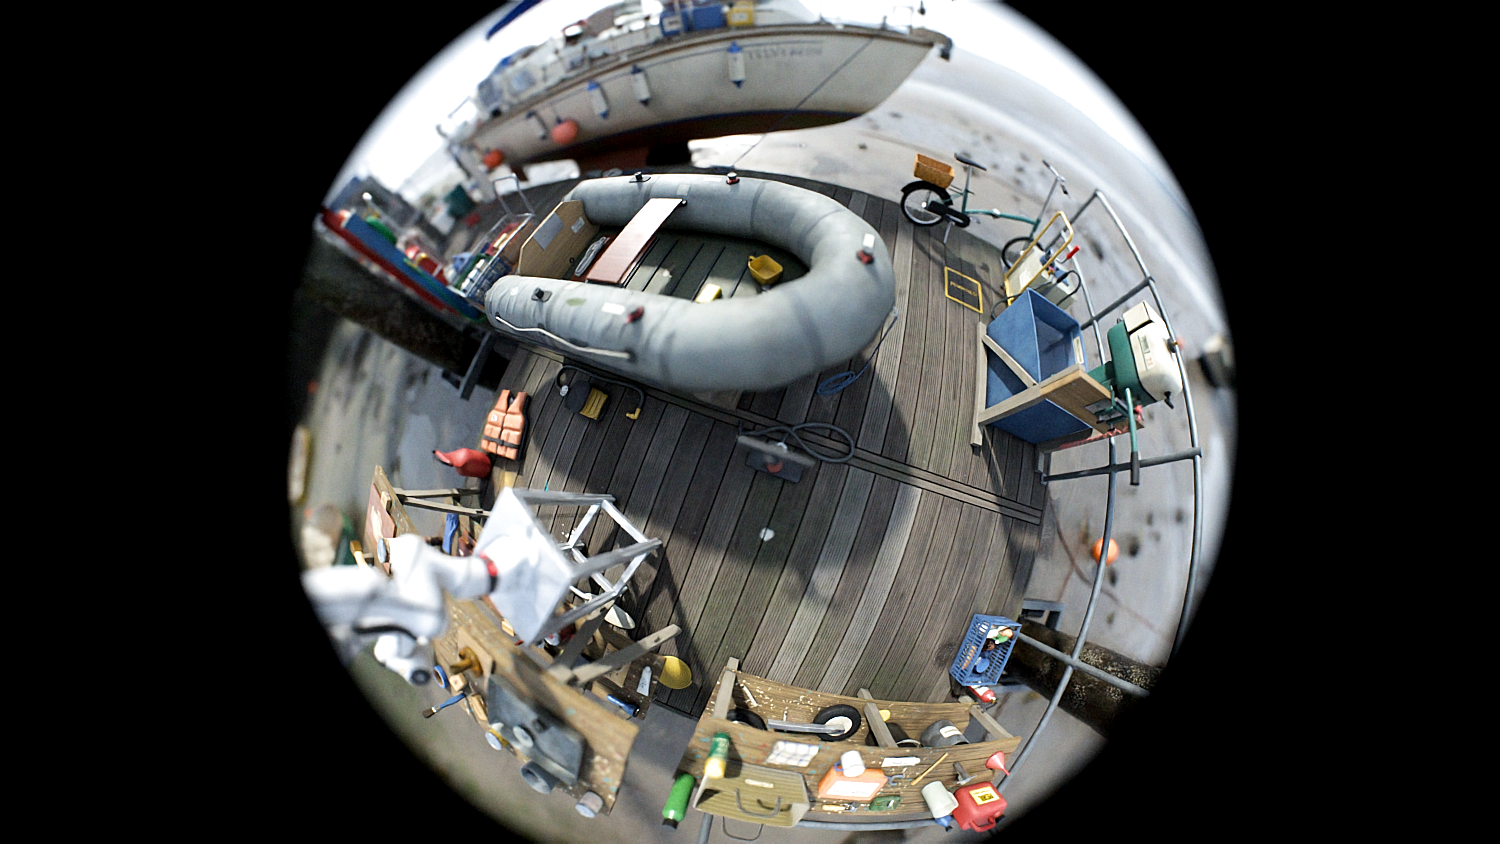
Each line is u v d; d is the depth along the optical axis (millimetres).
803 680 1111
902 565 1256
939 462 1385
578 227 1424
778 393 1531
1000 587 1150
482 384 2117
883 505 1349
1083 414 798
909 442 1432
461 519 1138
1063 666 614
